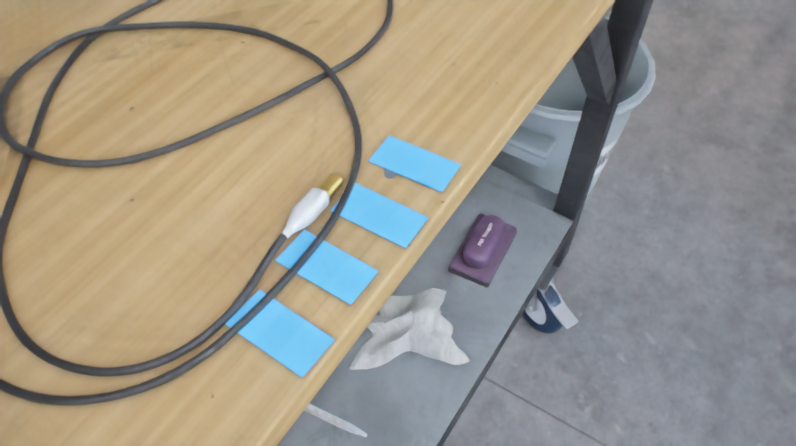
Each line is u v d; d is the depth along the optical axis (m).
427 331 0.967
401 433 0.930
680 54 1.918
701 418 1.260
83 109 0.446
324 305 0.356
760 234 1.526
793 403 1.280
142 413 0.319
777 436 1.240
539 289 1.246
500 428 1.245
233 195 0.402
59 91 0.457
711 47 1.938
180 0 0.522
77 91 0.457
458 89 0.461
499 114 0.446
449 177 0.410
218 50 0.485
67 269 0.368
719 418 1.260
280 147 0.426
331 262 0.371
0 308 0.353
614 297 1.421
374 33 0.498
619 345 1.352
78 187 0.405
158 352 0.338
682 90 1.824
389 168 0.414
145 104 0.450
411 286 1.077
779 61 1.902
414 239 0.383
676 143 1.700
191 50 0.485
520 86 0.464
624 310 1.402
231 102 0.451
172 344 0.341
